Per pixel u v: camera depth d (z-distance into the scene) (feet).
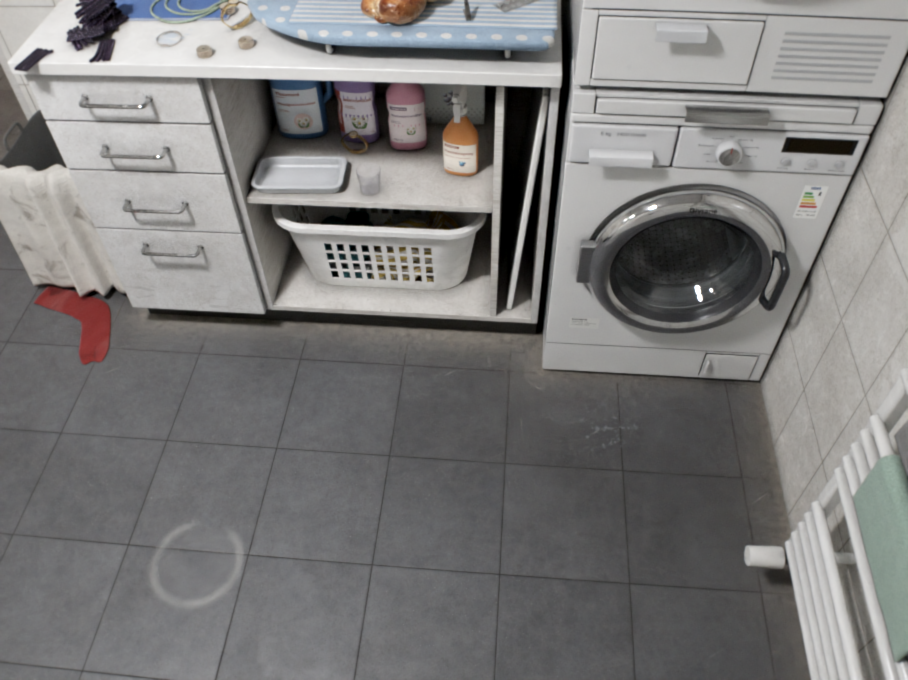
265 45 5.475
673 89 5.041
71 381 7.288
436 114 6.979
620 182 5.539
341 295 7.412
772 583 5.889
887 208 4.838
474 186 6.465
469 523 6.272
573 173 5.516
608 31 4.690
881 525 3.994
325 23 5.246
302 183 6.515
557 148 6.599
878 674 4.602
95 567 6.076
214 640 5.692
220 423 6.949
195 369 7.355
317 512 6.360
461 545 6.149
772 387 6.784
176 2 5.907
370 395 7.120
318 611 5.823
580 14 4.744
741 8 4.513
